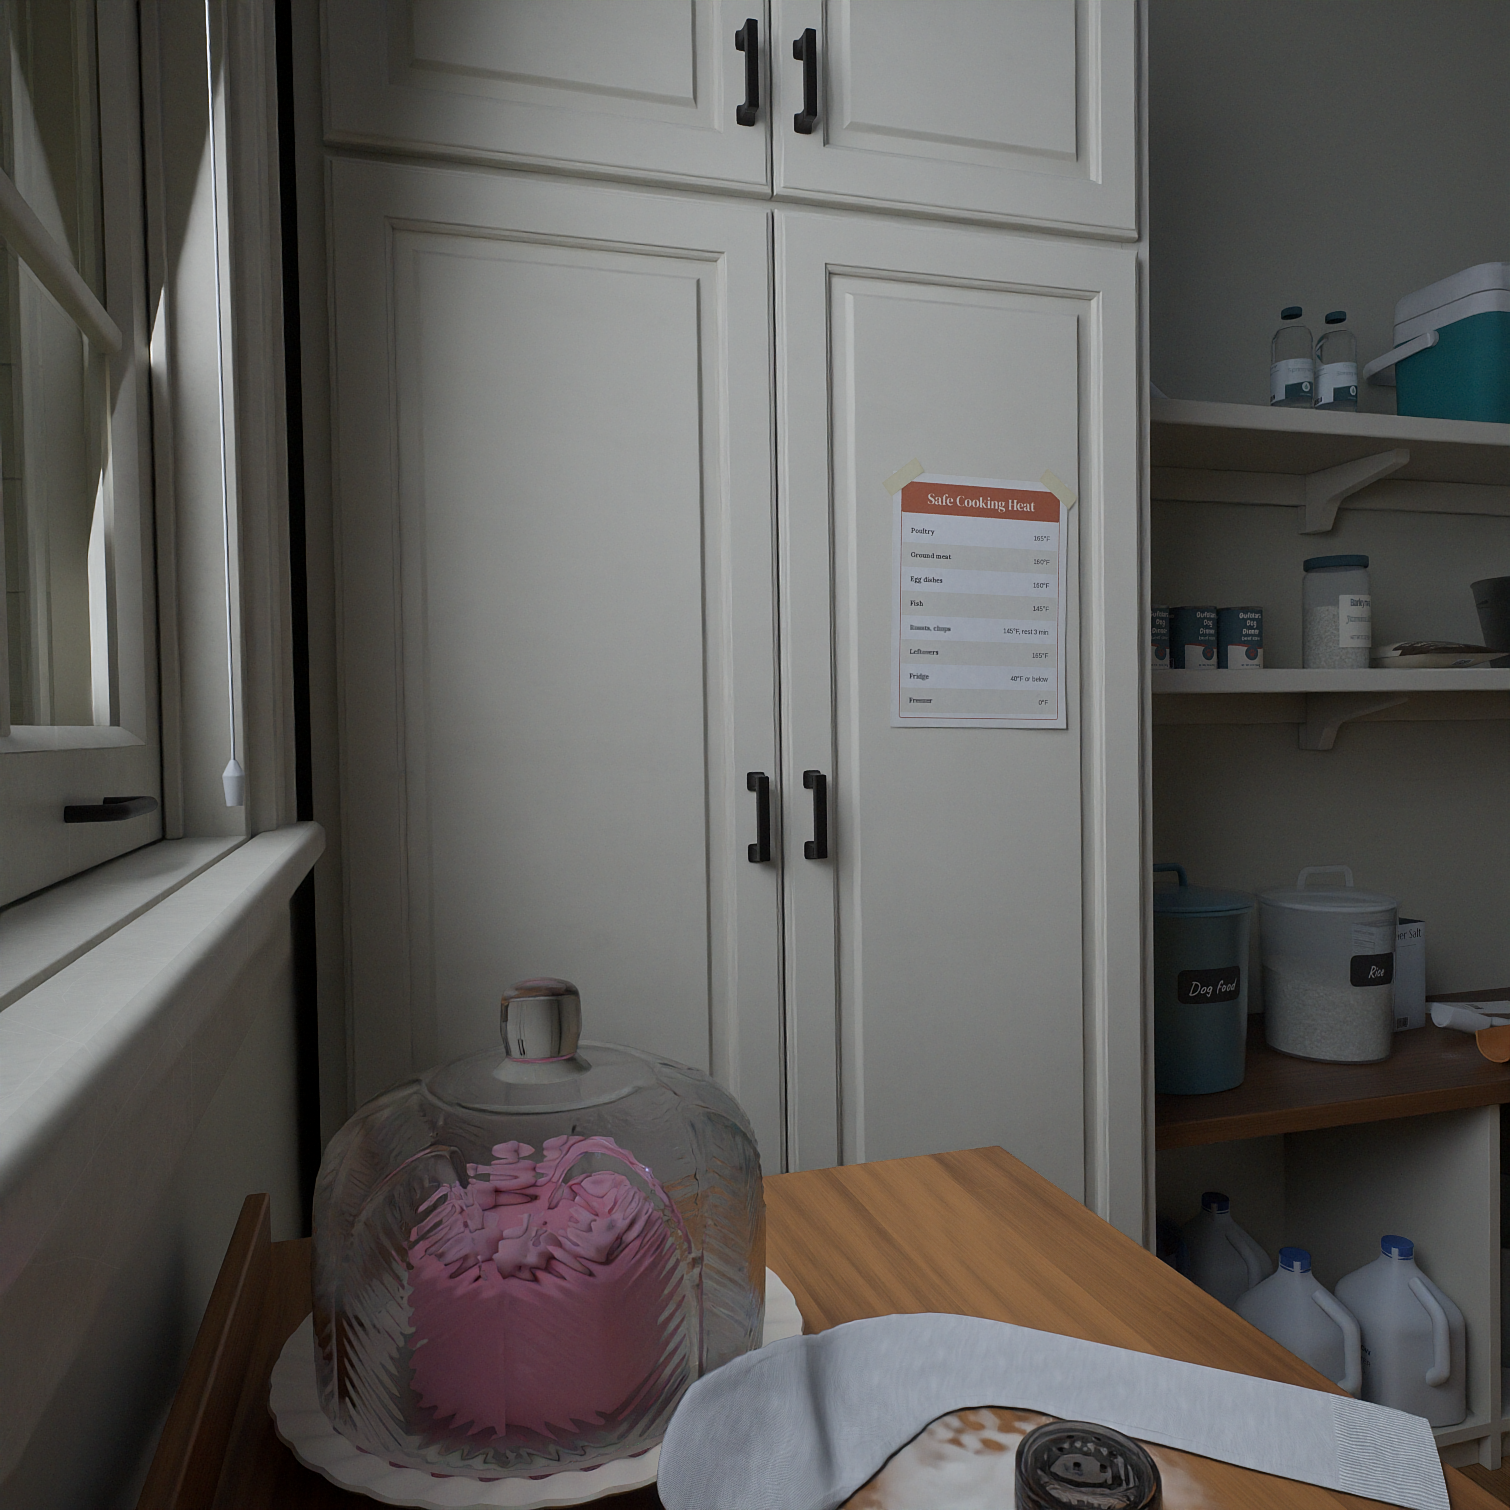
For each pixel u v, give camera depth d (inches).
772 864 47.82
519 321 44.52
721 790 47.60
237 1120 29.57
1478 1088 66.54
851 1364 19.95
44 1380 12.06
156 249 30.94
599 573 45.59
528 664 44.87
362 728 43.11
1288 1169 83.51
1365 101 84.58
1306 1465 17.19
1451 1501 16.51
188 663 31.78
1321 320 83.87
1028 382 50.83
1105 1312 21.85
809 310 47.81
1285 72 82.54
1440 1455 68.26
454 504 43.96
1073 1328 21.29
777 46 47.32
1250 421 68.09
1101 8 51.43
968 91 49.73
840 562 48.85
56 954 15.22
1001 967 51.02
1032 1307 22.07
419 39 43.28
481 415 44.18
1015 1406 18.75
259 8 35.22
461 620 44.11
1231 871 82.59
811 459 47.96
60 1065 10.10
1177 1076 65.12
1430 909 87.80
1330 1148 79.63
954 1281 23.13
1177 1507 16.45
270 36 35.53
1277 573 83.21
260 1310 22.06
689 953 46.94
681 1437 16.52
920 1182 28.11
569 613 45.28
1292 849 84.06
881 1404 18.82
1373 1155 76.07
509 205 44.27
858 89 48.29
